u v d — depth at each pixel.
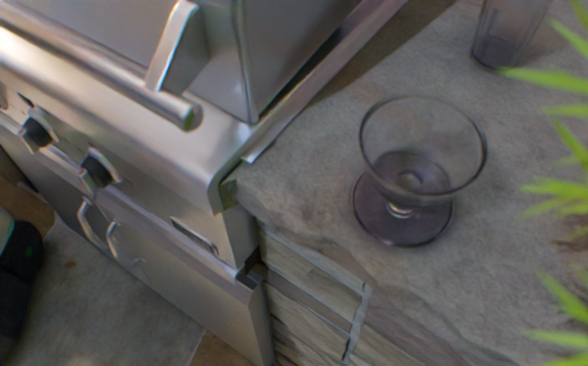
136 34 0.492
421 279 0.470
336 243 0.488
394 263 0.476
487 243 0.481
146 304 1.495
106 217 0.983
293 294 0.782
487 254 0.477
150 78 0.416
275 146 0.523
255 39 0.424
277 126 0.528
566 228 0.486
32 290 1.444
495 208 0.494
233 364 1.429
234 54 0.423
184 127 0.419
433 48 0.569
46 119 0.682
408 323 0.583
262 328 1.003
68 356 1.446
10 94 0.692
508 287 0.466
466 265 0.474
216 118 0.516
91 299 1.504
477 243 0.481
